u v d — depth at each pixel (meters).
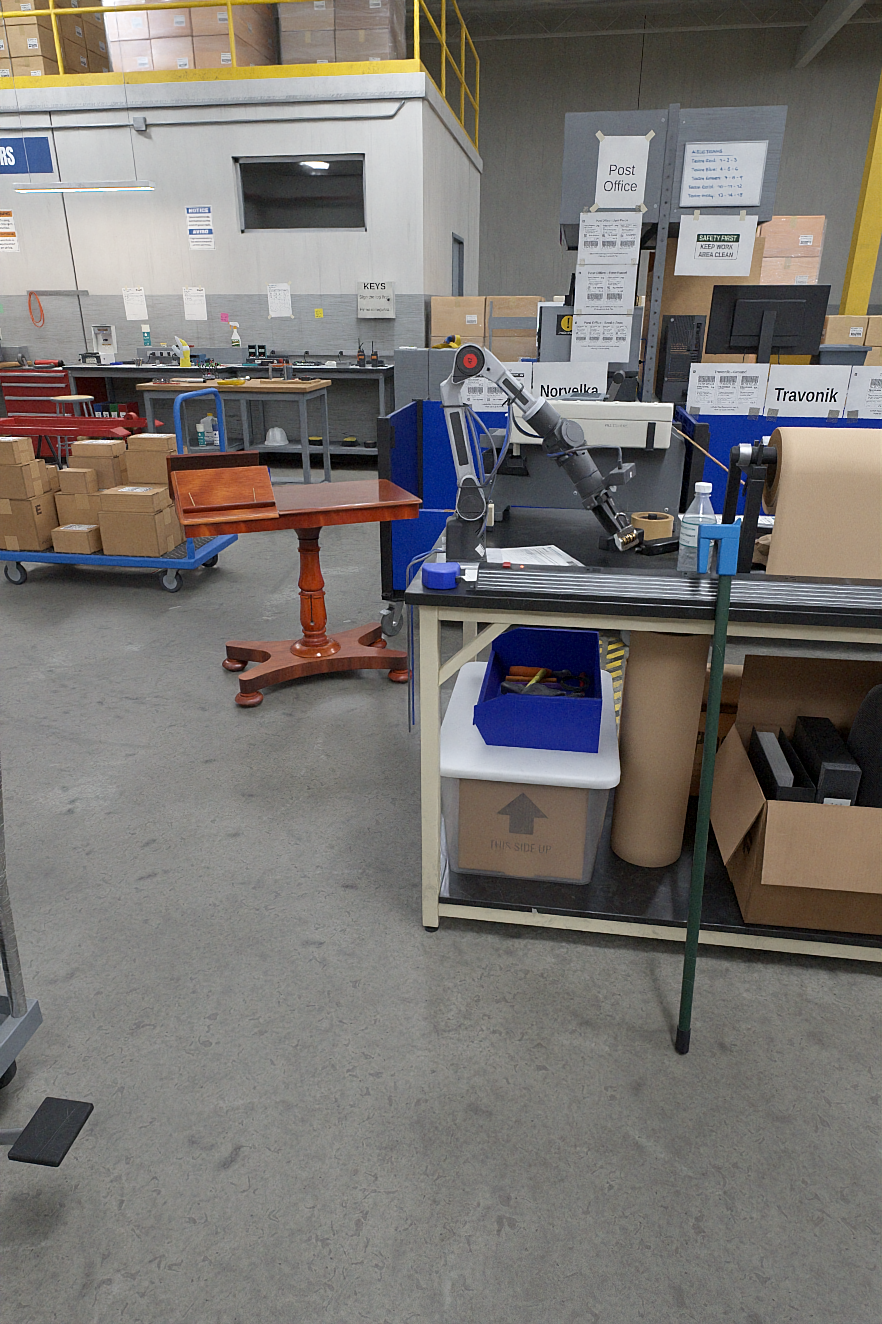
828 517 1.553
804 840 1.721
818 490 1.536
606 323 3.967
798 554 1.589
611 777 1.813
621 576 1.575
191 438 8.180
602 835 2.159
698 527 1.519
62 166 7.488
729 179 3.660
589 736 1.895
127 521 4.208
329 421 8.017
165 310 7.845
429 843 1.879
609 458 2.030
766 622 1.536
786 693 2.006
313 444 7.751
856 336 7.104
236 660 3.391
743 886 1.863
